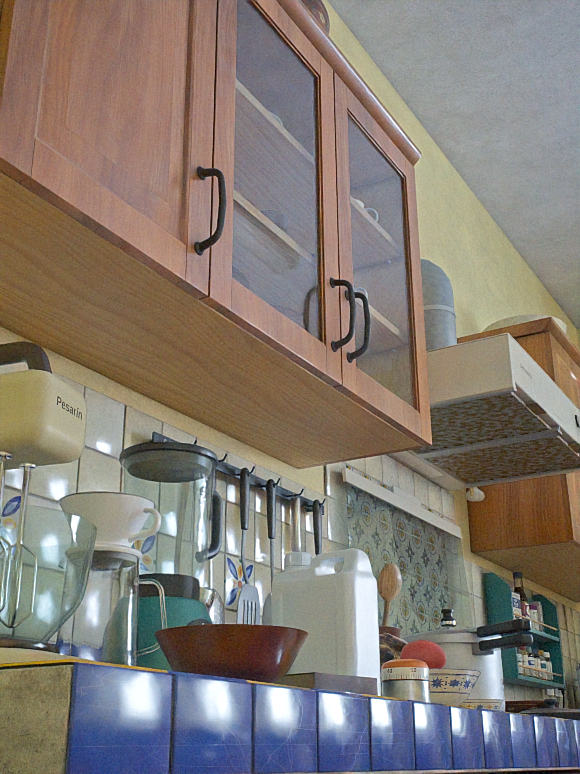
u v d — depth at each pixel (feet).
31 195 3.700
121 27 4.330
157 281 4.365
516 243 14.096
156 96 4.471
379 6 9.663
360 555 4.545
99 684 2.045
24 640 2.960
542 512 9.775
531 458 8.814
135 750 2.101
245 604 5.798
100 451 5.244
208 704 2.356
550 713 6.880
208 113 4.855
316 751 2.750
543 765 4.452
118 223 4.015
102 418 5.309
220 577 5.984
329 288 5.702
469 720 3.784
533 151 11.974
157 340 4.973
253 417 6.088
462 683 4.691
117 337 4.935
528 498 9.898
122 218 4.047
